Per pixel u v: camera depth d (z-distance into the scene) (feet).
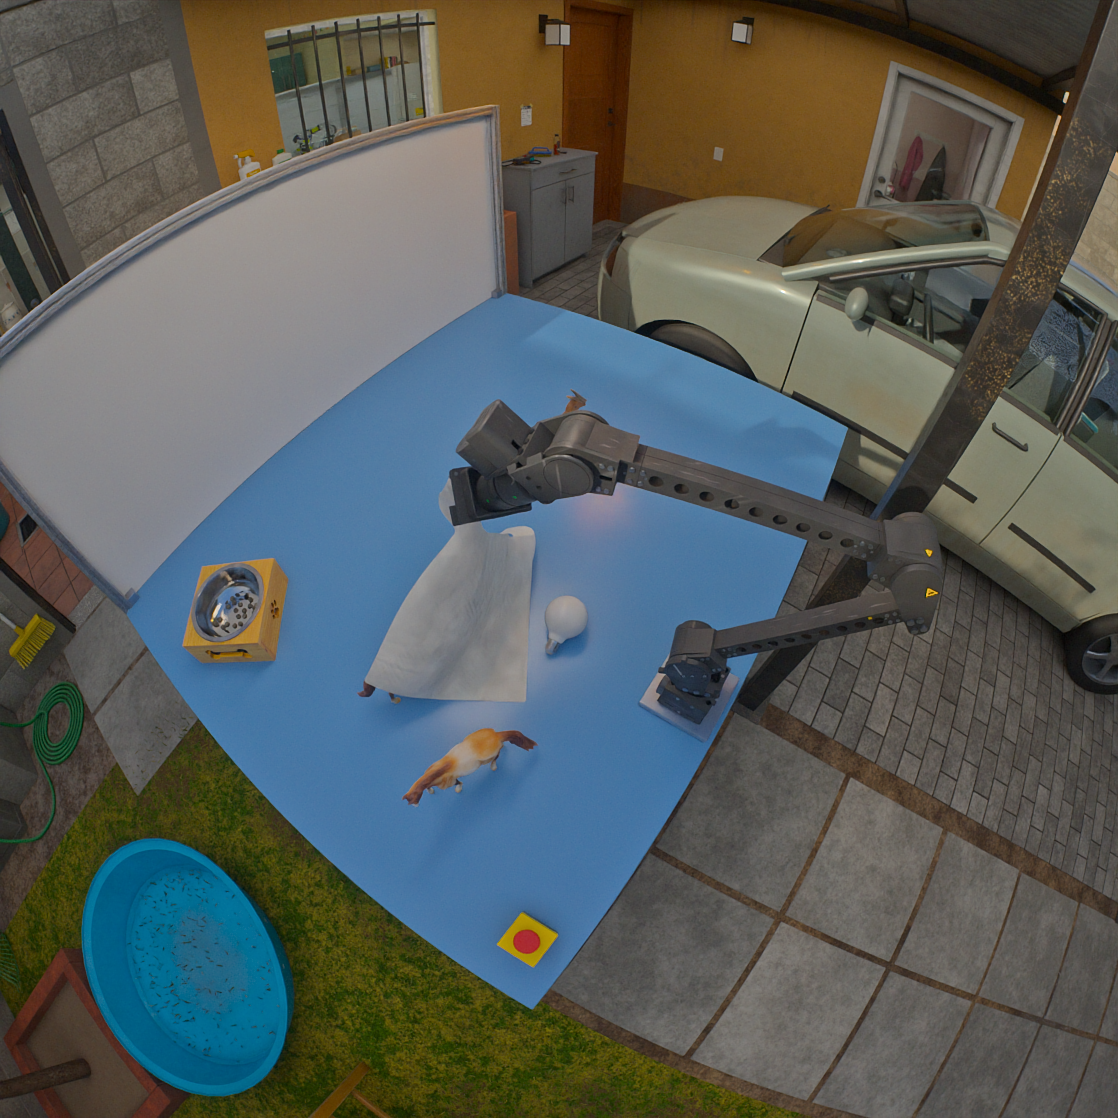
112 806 4.452
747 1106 2.989
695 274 5.566
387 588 3.515
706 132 9.771
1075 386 3.450
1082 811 4.267
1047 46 2.336
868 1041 3.226
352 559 3.644
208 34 2.788
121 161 3.174
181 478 3.462
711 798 4.970
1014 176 5.821
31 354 1.828
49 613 5.208
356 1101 2.979
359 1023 3.535
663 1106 3.085
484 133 4.005
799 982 3.773
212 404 3.413
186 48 2.728
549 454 1.722
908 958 3.720
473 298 5.500
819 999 3.628
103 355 2.342
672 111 9.715
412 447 4.268
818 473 4.189
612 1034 3.607
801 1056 3.263
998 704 5.348
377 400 4.640
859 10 4.997
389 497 3.964
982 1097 2.349
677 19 7.345
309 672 3.157
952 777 4.886
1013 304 1.489
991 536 5.233
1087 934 3.211
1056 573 4.728
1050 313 4.912
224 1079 2.583
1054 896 3.693
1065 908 3.545
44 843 3.930
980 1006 3.132
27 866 3.663
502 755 2.915
